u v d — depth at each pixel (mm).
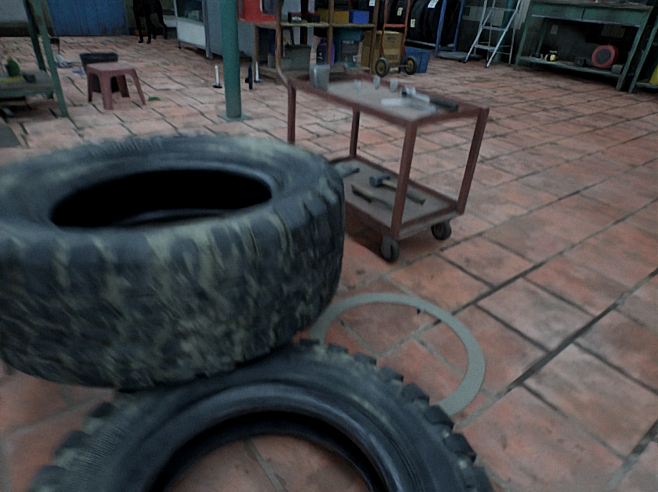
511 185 2294
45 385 1032
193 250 696
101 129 2687
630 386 1137
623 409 1072
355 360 900
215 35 4869
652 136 3320
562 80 5354
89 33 6231
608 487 900
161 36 6710
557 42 5797
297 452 924
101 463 692
